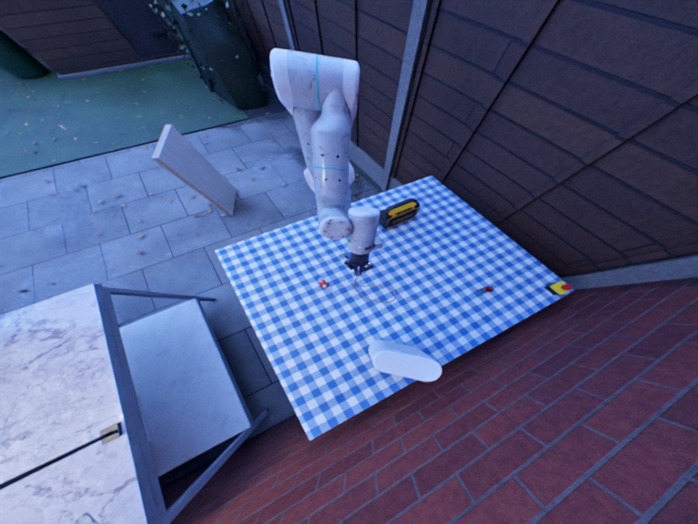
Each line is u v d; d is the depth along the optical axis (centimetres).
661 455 32.6
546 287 98.0
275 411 131.6
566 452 39.2
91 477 61.7
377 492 49.5
